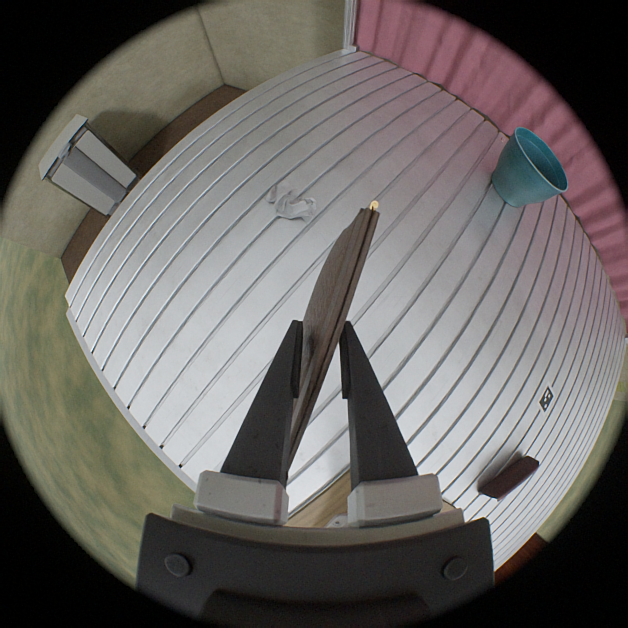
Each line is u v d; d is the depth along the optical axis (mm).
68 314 442
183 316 429
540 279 419
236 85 1517
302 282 430
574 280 416
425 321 418
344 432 403
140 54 669
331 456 397
